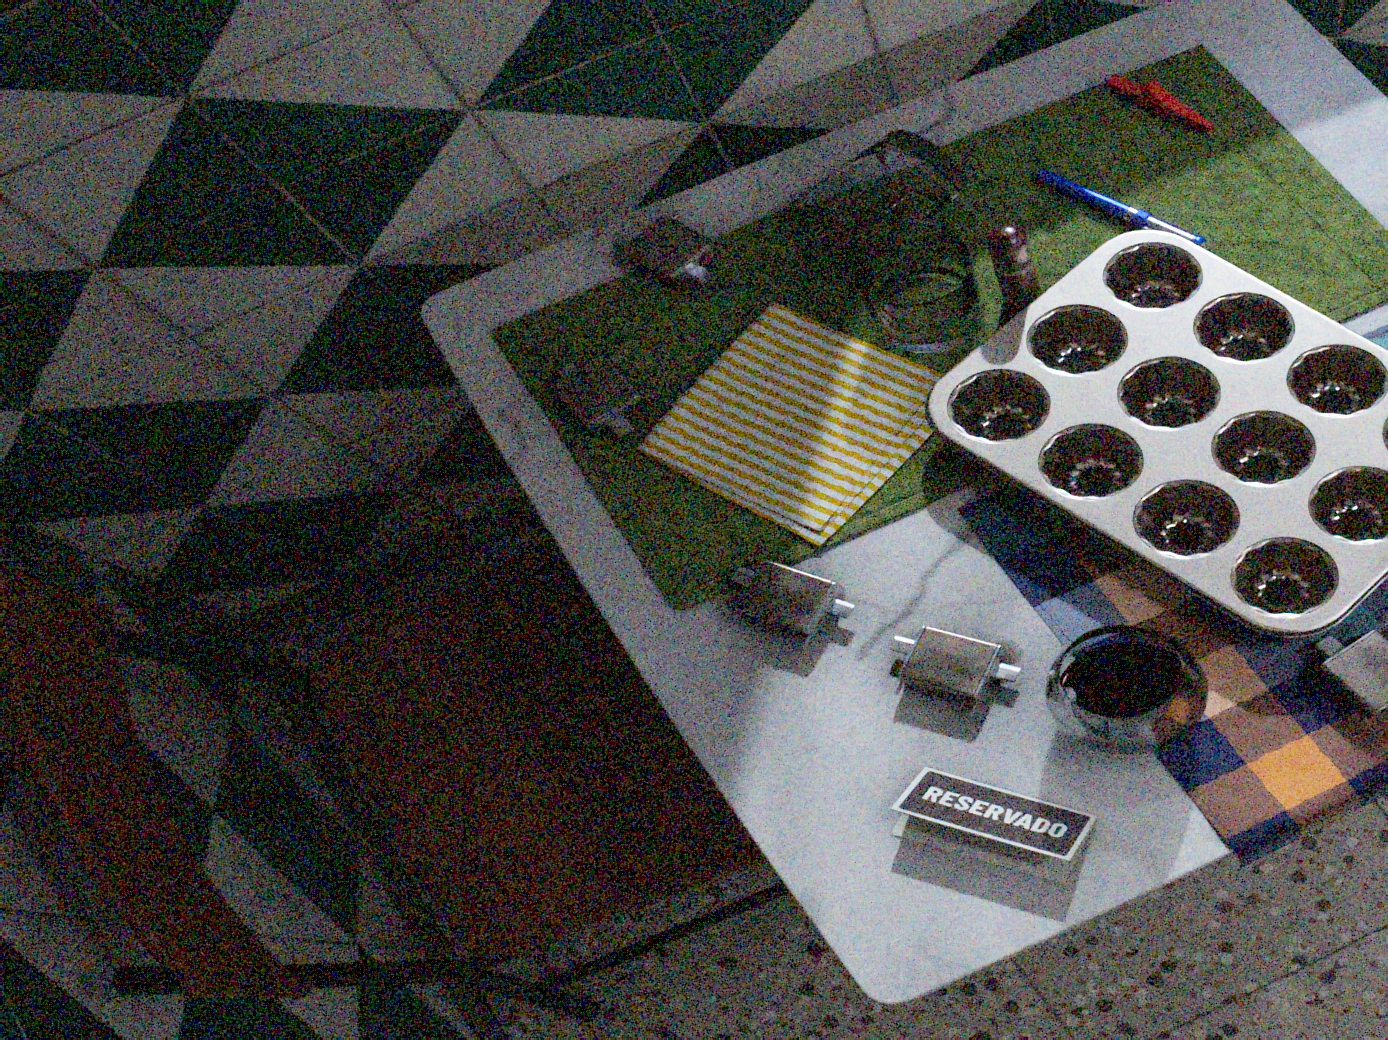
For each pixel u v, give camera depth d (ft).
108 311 4.108
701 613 3.827
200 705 5.105
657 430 4.000
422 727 4.592
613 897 4.365
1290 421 3.896
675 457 3.975
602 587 3.854
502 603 4.784
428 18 3.811
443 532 6.145
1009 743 3.685
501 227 4.681
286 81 3.746
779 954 5.631
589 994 5.538
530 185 4.584
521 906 4.344
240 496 5.214
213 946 3.339
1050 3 5.031
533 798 4.498
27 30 3.201
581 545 3.905
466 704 4.629
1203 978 5.611
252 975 3.351
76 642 3.747
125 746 3.728
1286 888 5.773
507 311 4.214
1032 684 3.754
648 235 4.203
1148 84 4.408
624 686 4.668
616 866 4.409
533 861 4.409
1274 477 3.994
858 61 4.827
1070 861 3.550
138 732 4.548
